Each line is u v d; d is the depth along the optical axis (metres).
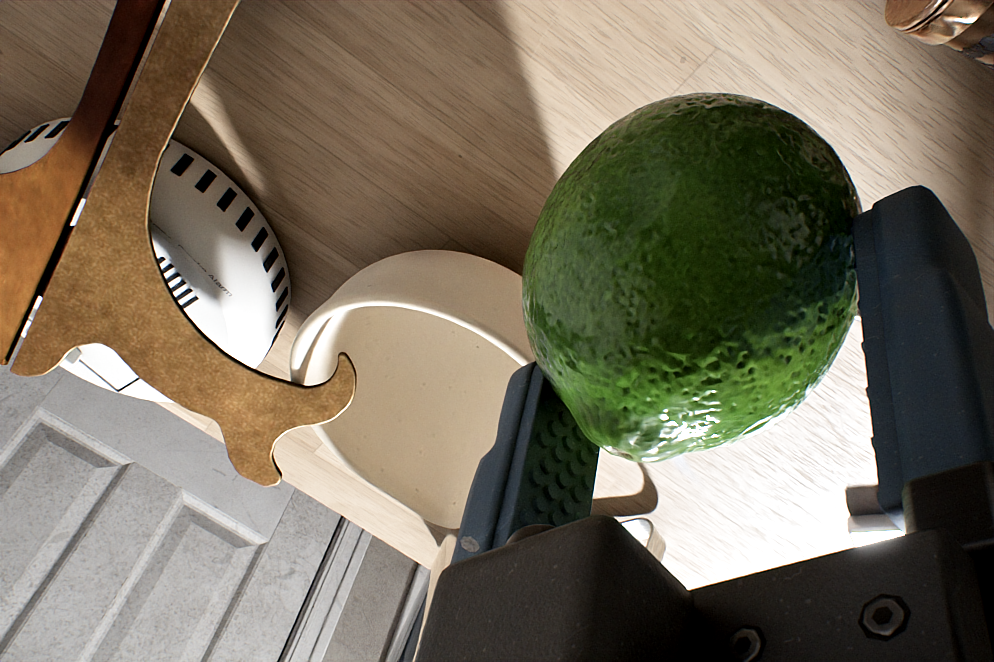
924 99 0.324
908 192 0.150
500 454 0.176
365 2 0.350
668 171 0.153
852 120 0.334
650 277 0.149
